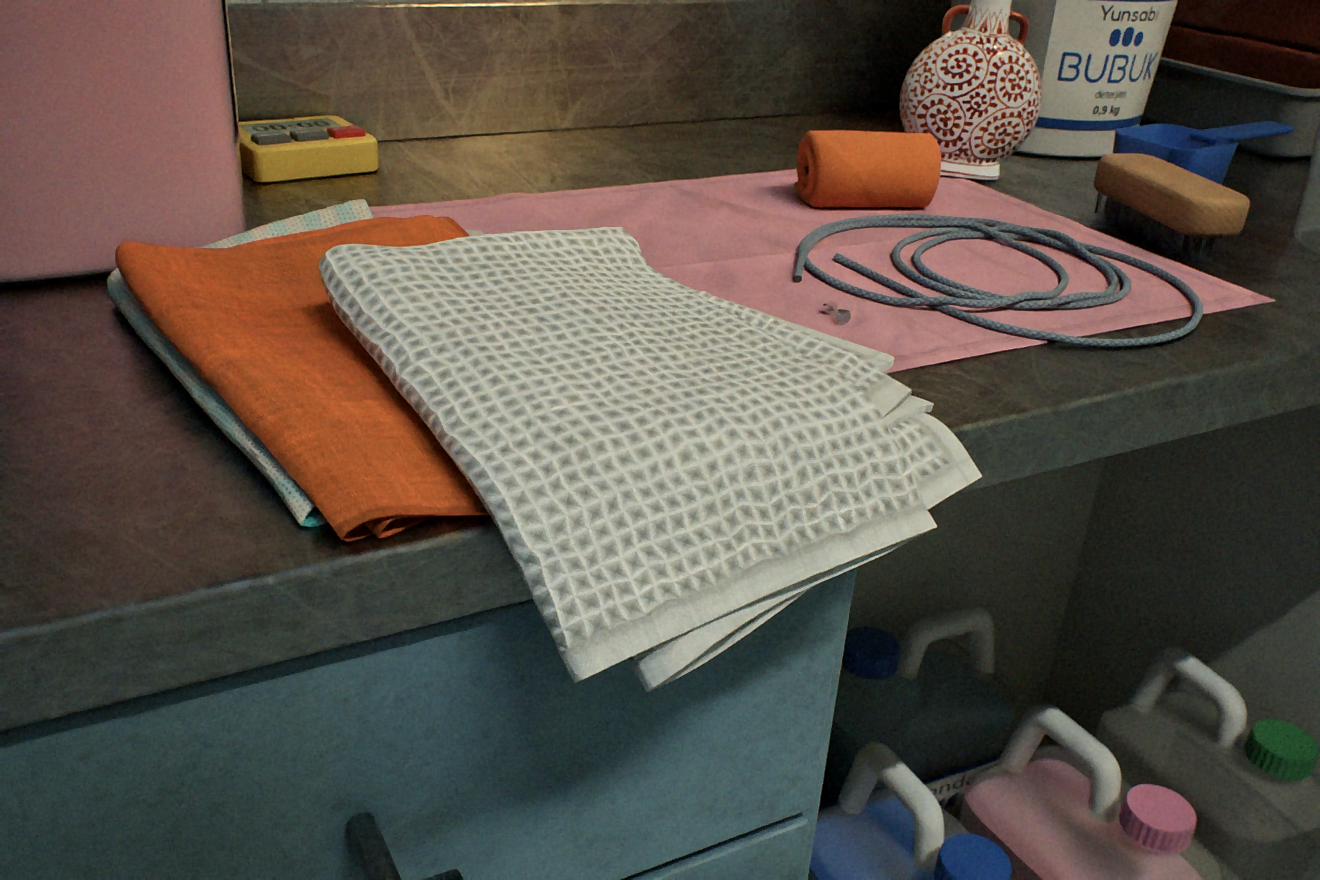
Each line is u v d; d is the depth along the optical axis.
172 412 0.404
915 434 0.415
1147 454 1.170
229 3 0.674
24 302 0.481
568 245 0.465
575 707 0.406
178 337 0.407
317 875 0.384
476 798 0.402
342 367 0.402
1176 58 0.919
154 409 0.405
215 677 0.329
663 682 0.352
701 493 0.355
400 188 0.652
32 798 0.324
